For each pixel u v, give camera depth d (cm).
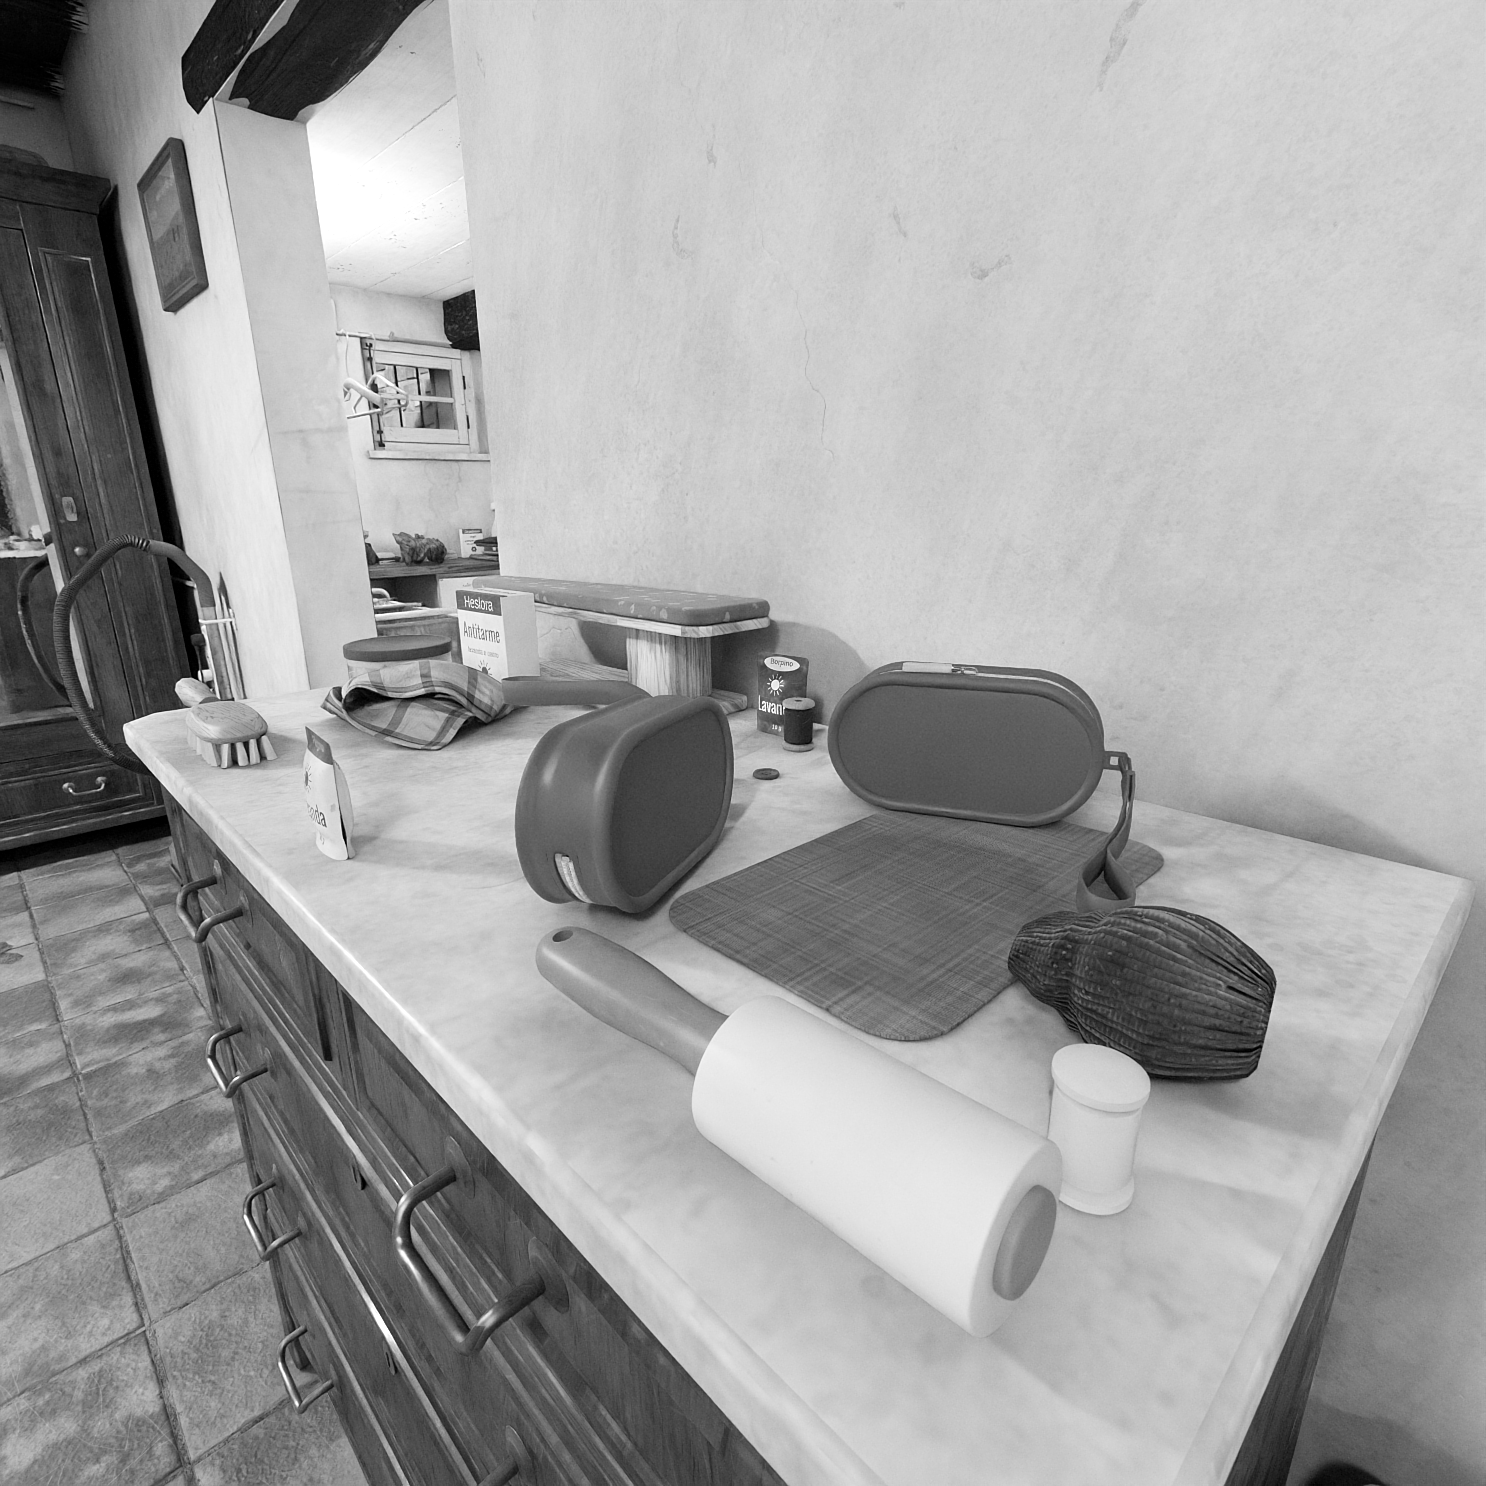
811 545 80.9
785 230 75.4
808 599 82.6
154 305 241.5
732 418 85.1
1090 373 59.0
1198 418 54.7
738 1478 27.4
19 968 208.9
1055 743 52.7
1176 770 60.4
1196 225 52.6
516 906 45.5
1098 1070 25.5
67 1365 112.4
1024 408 63.0
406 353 373.5
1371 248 46.8
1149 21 52.1
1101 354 58.2
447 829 56.3
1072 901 44.9
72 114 264.7
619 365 96.2
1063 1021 35.0
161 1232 132.7
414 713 77.1
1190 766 59.6
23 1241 131.3
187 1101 162.3
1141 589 59.5
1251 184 50.2
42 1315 119.3
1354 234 47.2
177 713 88.5
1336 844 54.1
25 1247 130.3
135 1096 163.3
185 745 76.7
